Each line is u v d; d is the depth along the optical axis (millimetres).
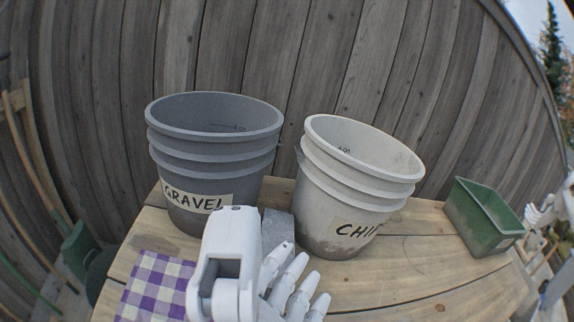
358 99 567
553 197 170
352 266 406
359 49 483
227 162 285
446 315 290
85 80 477
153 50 467
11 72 253
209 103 452
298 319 121
